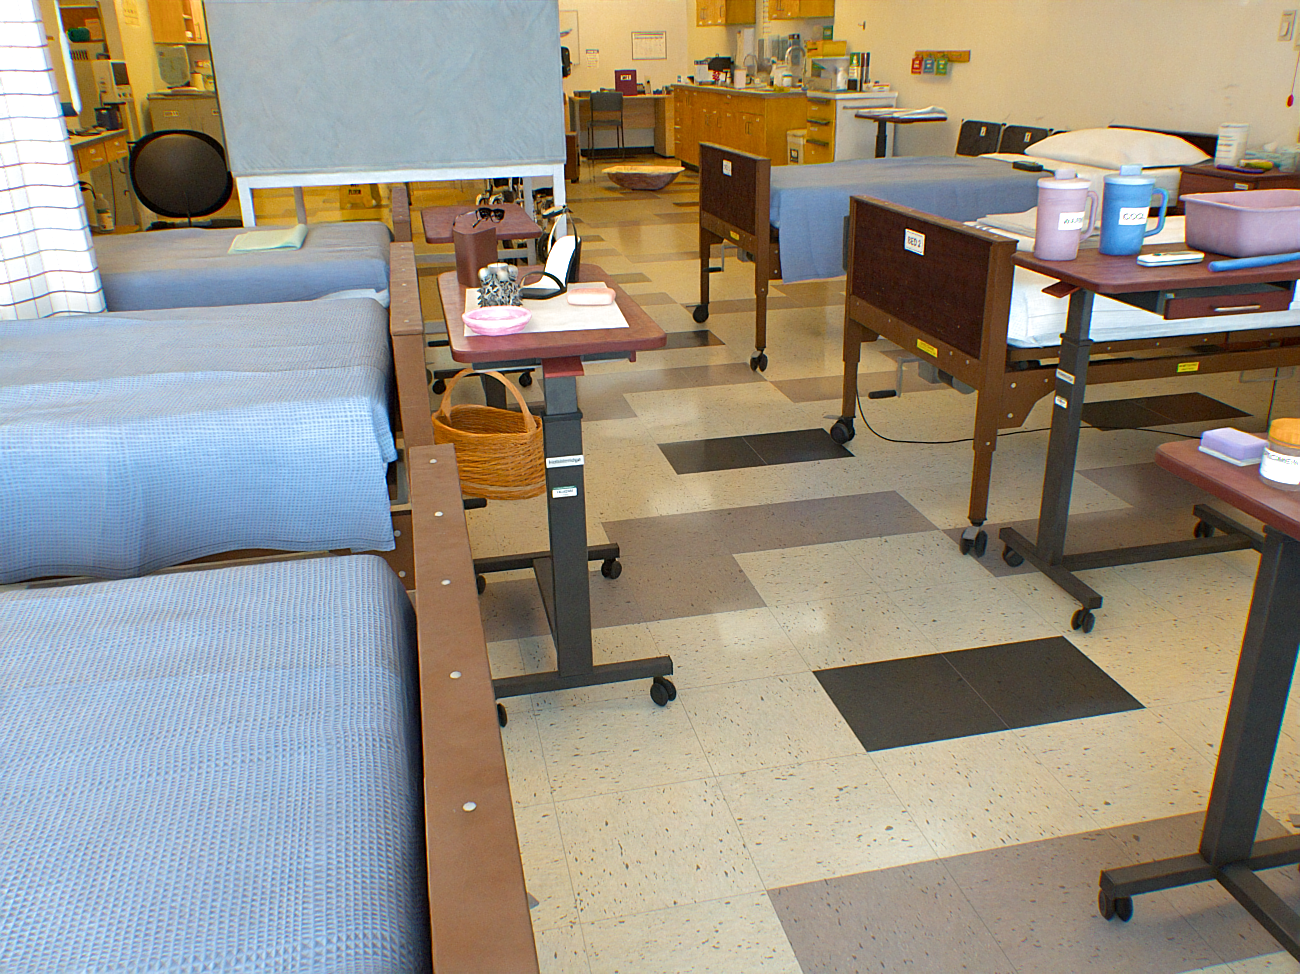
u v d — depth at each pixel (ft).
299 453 5.959
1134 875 5.363
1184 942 5.365
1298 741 6.868
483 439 10.650
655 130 45.127
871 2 27.292
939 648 8.015
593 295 6.946
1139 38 17.685
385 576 4.153
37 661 3.577
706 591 8.934
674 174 33.964
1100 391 13.757
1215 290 8.170
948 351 9.441
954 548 9.590
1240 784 5.243
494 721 2.527
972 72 22.884
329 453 5.986
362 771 3.012
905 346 10.269
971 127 22.908
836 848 6.046
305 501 6.064
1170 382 14.050
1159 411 12.973
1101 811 6.287
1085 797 6.406
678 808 6.393
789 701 7.411
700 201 16.860
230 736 3.164
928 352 9.813
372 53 13.500
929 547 9.620
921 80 25.129
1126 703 7.301
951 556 9.443
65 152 9.479
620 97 42.274
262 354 6.979
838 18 29.387
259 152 13.701
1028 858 5.939
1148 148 15.693
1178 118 16.991
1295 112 14.768
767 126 30.326
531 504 10.730
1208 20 16.159
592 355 6.724
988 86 22.324
